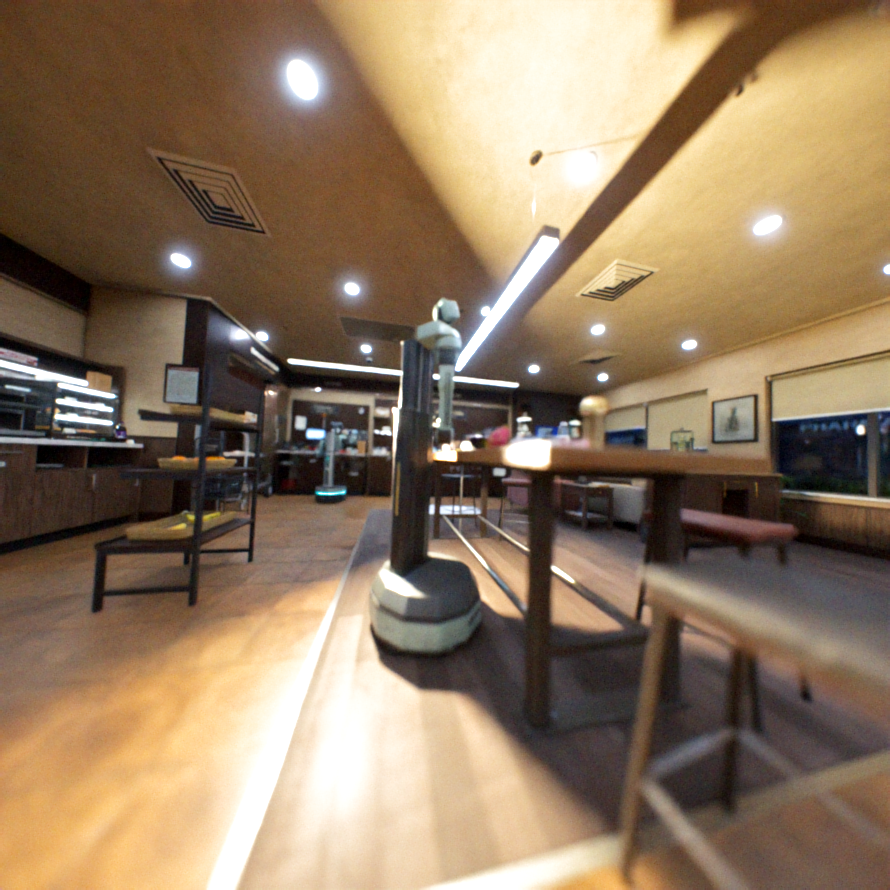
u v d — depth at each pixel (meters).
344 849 0.516
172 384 2.794
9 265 2.111
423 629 0.988
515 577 1.756
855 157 1.386
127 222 1.967
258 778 0.623
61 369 2.474
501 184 1.592
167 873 0.478
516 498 4.010
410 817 0.566
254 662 0.964
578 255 2.111
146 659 0.958
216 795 0.589
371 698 0.839
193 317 2.862
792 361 3.048
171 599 1.344
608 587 1.666
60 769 0.625
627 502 3.034
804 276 2.241
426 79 1.163
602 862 0.512
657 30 1.008
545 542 0.772
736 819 0.582
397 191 1.658
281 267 2.381
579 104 1.224
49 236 2.129
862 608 0.383
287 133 1.379
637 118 1.265
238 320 3.382
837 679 0.299
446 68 1.127
